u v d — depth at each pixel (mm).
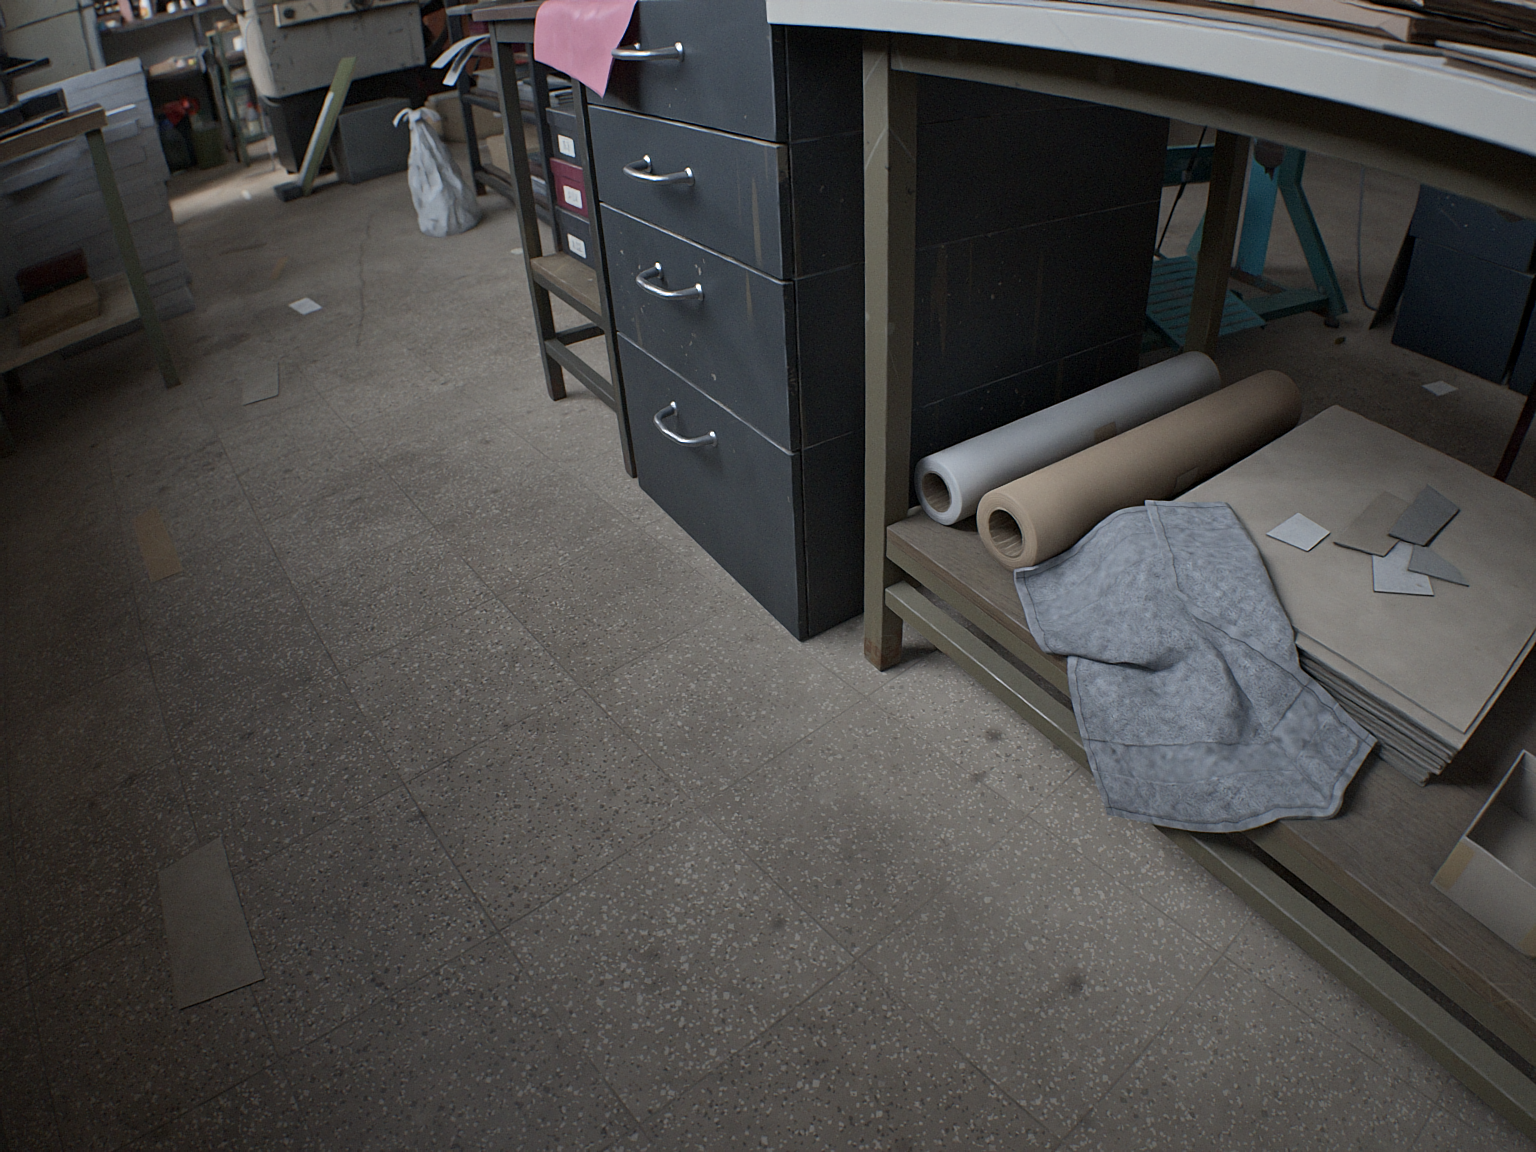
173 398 1982
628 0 950
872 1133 675
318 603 1288
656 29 927
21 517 1558
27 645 1218
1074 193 1074
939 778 990
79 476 1685
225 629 1243
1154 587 800
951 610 1225
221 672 1164
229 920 837
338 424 1783
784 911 860
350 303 2432
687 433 1252
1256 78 411
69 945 793
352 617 1259
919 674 1127
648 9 925
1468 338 1793
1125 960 790
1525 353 1695
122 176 2225
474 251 2750
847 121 851
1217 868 731
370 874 897
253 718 1090
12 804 950
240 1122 661
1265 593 742
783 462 1042
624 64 1021
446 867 907
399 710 1102
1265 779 678
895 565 1048
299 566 1370
